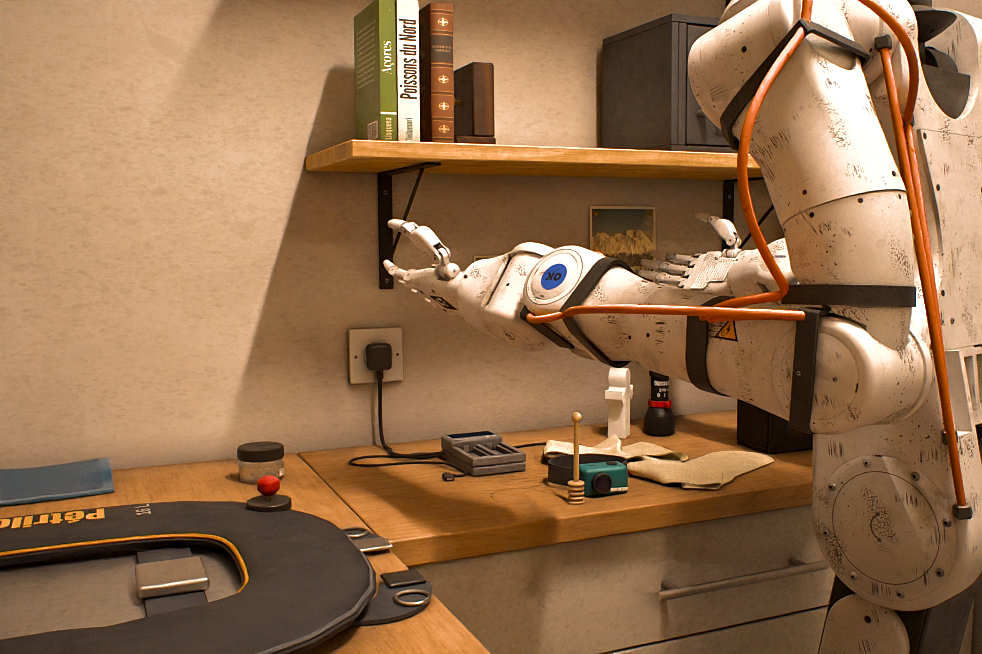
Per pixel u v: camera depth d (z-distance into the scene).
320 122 1.379
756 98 0.664
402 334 1.458
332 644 0.742
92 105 1.255
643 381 1.642
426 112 1.268
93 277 1.274
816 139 0.685
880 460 0.851
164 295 1.313
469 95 1.293
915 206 0.770
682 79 1.358
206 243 1.329
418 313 1.465
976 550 0.802
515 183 1.512
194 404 1.342
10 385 1.244
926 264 0.769
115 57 1.261
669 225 1.636
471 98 1.287
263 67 1.340
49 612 0.785
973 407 0.875
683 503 1.142
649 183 1.612
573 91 1.539
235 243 1.345
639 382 1.639
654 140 1.398
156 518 0.952
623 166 1.318
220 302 1.344
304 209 1.381
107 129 1.265
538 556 1.085
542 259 0.934
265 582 0.782
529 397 1.556
